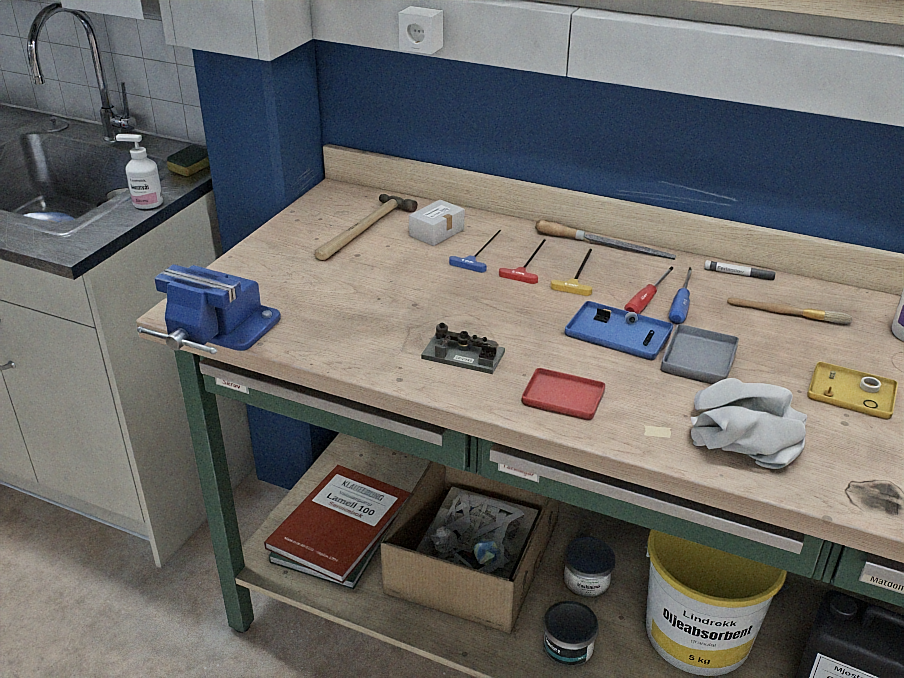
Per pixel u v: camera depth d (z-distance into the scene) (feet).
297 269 6.170
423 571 6.548
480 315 5.721
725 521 4.594
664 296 5.911
